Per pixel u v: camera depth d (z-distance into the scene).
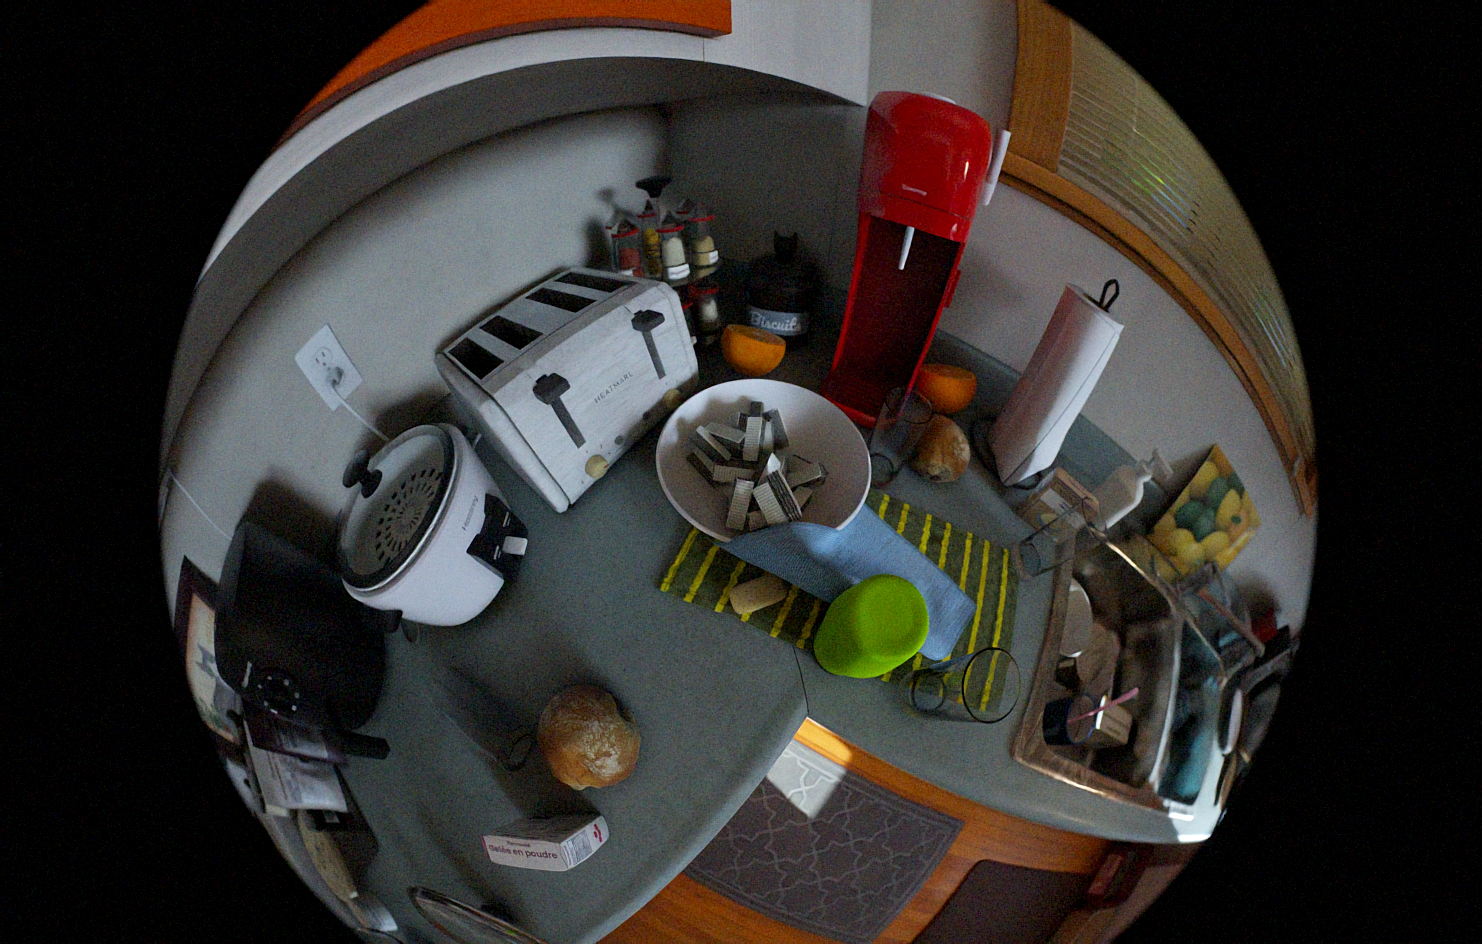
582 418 0.344
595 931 0.140
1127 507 0.308
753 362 0.484
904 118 0.161
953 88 0.179
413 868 0.119
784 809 0.796
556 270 0.489
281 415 0.174
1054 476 0.327
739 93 0.323
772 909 0.577
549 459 0.328
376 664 0.252
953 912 0.444
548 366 0.295
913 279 0.368
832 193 0.427
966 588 0.347
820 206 0.458
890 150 0.195
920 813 0.738
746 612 0.338
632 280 0.383
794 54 0.148
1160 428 0.285
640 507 0.416
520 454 0.299
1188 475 0.262
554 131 0.300
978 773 0.234
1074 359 0.262
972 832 0.655
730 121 0.388
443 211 0.262
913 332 0.427
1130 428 0.338
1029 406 0.353
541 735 0.232
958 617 0.326
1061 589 0.332
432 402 0.418
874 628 0.204
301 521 0.246
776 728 0.283
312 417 0.229
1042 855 0.485
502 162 0.279
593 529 0.400
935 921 0.436
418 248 0.266
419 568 0.217
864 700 0.294
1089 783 0.179
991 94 0.153
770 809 0.798
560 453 0.337
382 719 0.238
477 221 0.317
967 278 0.406
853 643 0.203
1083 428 0.403
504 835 0.147
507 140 0.256
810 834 0.741
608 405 0.365
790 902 0.592
